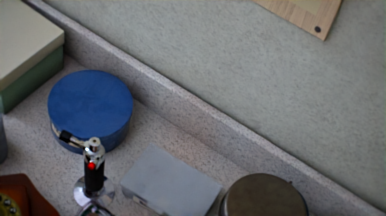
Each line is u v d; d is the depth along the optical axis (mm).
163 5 960
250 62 927
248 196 911
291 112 944
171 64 1047
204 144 1084
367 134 876
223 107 1038
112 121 1012
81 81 1056
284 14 815
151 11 987
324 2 762
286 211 904
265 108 975
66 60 1162
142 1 984
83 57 1138
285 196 920
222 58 959
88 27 1123
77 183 991
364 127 871
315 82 872
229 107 1028
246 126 1034
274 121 982
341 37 791
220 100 1031
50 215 889
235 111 1026
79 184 989
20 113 1066
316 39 820
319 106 899
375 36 757
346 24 773
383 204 952
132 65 1060
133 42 1071
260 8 844
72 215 955
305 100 909
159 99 1077
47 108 1082
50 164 1009
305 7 785
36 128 1051
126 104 1039
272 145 993
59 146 1035
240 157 1045
